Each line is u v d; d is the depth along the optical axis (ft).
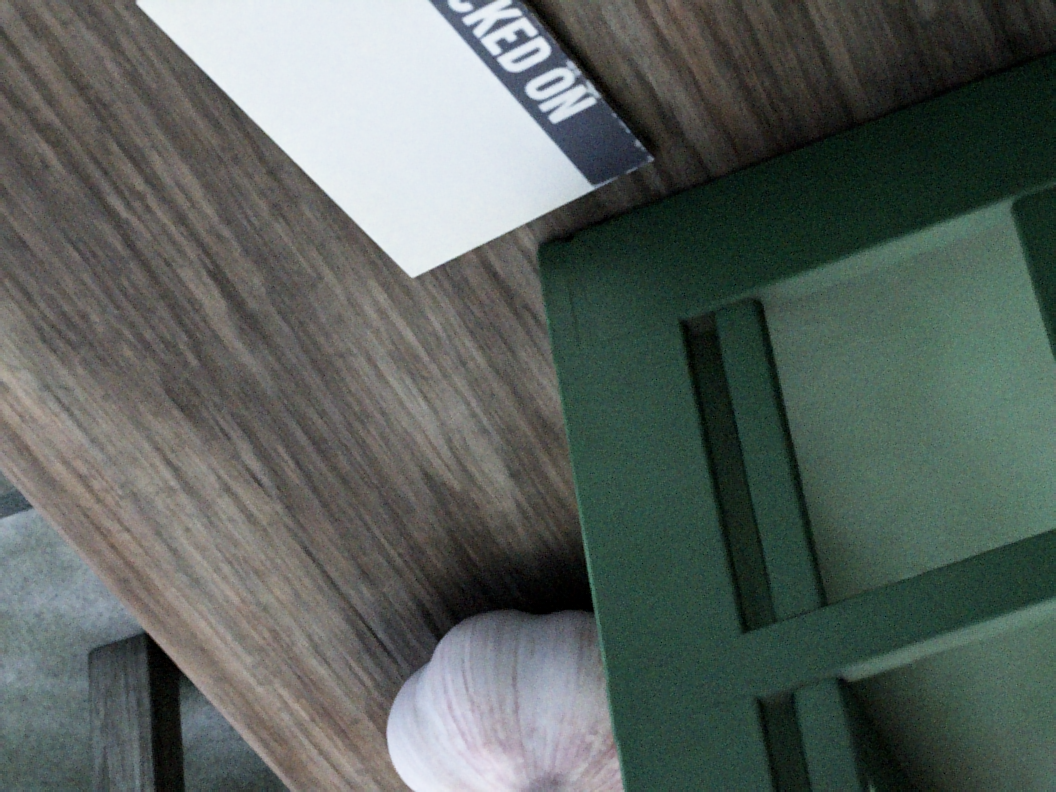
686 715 1.445
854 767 1.398
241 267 1.639
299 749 2.000
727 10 1.538
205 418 1.731
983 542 1.877
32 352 1.671
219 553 1.829
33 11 1.482
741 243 1.594
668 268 1.604
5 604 6.564
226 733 7.041
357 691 1.957
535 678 1.826
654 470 1.534
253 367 1.703
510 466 1.799
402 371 1.721
